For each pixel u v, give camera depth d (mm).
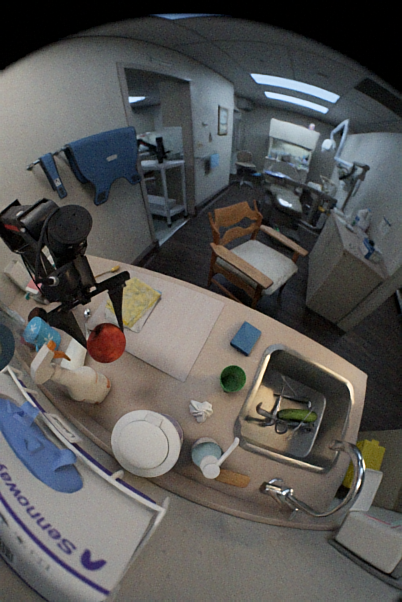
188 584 67
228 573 90
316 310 1420
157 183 1974
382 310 1543
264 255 1306
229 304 578
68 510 58
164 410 465
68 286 171
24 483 52
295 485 348
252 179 3243
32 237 167
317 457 433
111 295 252
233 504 300
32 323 463
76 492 79
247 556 128
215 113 950
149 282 626
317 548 128
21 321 598
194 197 1951
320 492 321
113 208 1057
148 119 2119
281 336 527
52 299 171
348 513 164
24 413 107
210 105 786
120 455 268
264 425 557
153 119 2207
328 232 1147
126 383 496
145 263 1840
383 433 664
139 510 98
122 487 109
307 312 1530
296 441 520
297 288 1671
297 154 1895
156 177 1870
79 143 405
